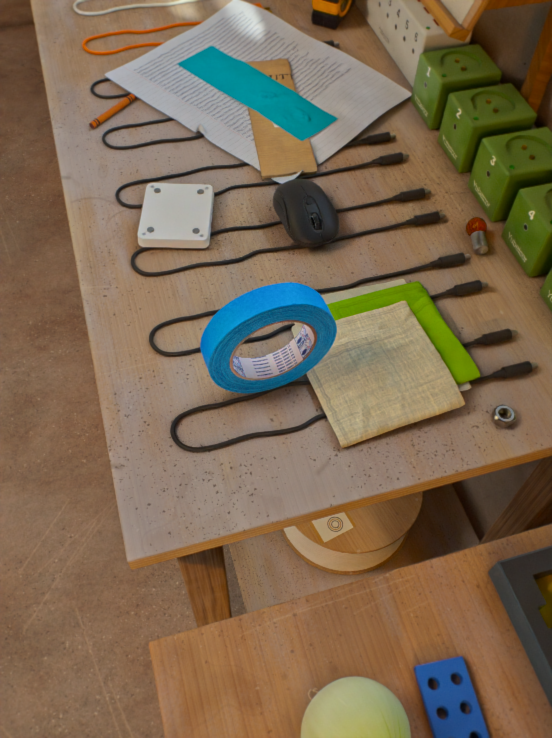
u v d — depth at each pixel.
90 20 1.014
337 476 0.599
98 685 1.306
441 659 0.571
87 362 1.733
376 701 0.483
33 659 1.330
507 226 0.752
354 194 0.809
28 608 1.385
